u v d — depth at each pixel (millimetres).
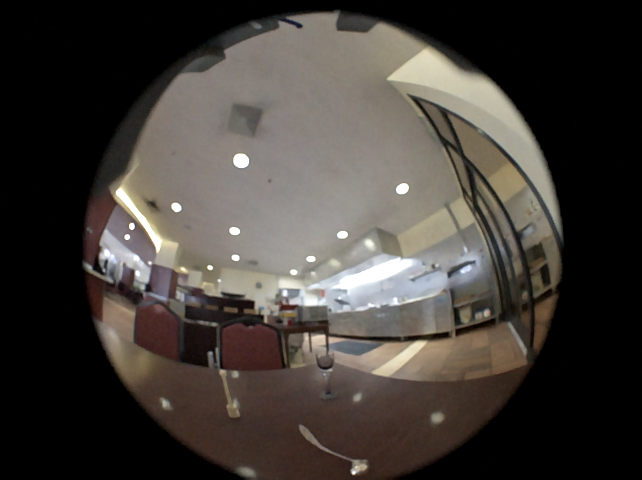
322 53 362
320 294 6935
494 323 858
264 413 127
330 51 337
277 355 638
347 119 1136
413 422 65
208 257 4209
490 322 988
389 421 90
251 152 1401
